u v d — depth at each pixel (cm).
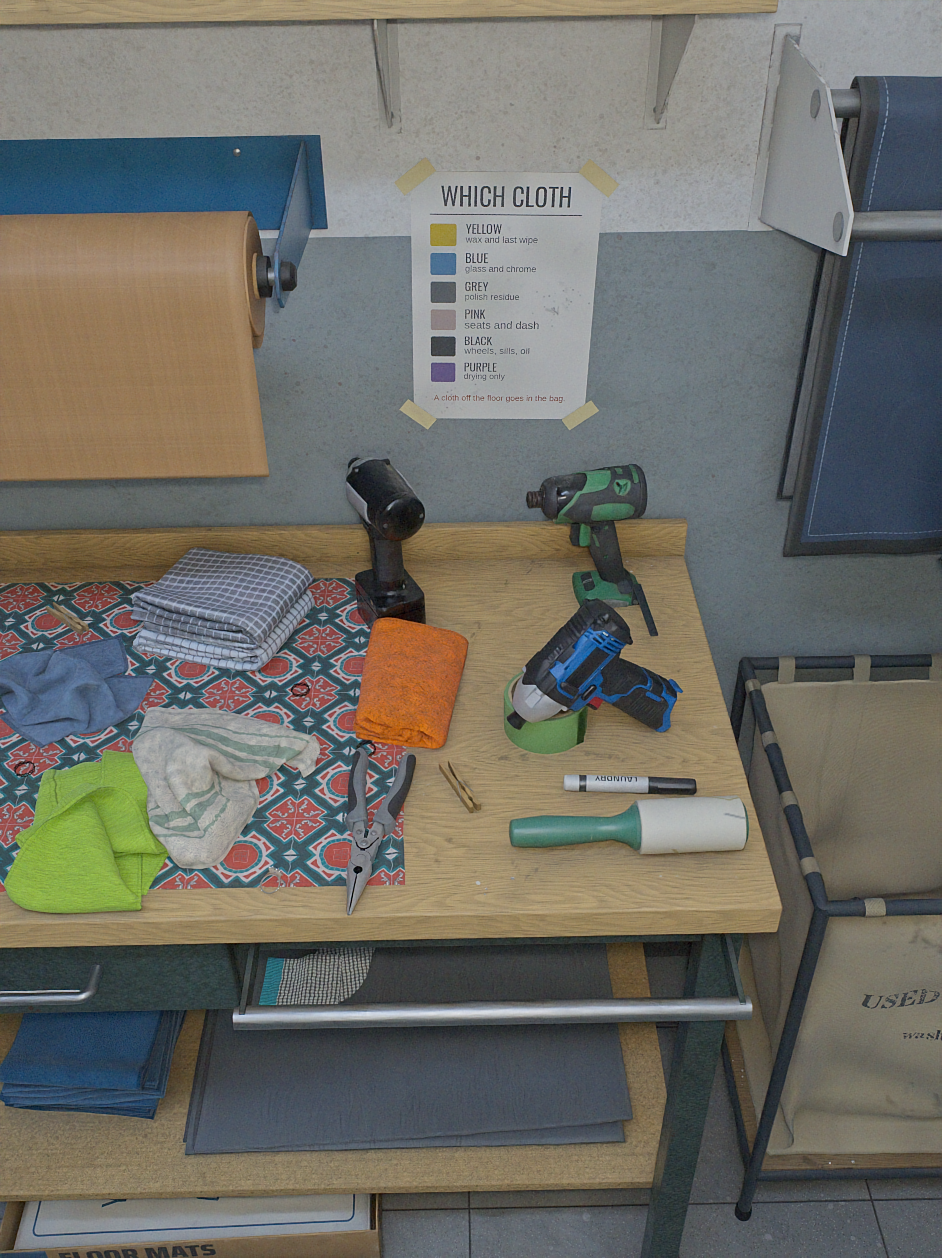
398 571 139.5
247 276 103.1
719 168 128.8
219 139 125.8
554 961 180.5
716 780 123.6
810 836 183.3
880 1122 171.6
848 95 109.5
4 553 154.3
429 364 142.1
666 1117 142.5
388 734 126.9
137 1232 169.6
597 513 138.6
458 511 155.0
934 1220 174.6
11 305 103.5
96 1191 155.0
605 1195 178.0
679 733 129.3
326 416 146.3
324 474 151.3
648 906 110.7
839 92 109.6
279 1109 162.3
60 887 110.2
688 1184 147.5
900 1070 160.5
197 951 116.5
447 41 120.7
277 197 129.6
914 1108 167.1
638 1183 155.5
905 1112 168.0
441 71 122.4
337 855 115.9
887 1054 156.3
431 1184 155.2
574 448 149.6
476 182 129.1
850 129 114.0
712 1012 109.5
